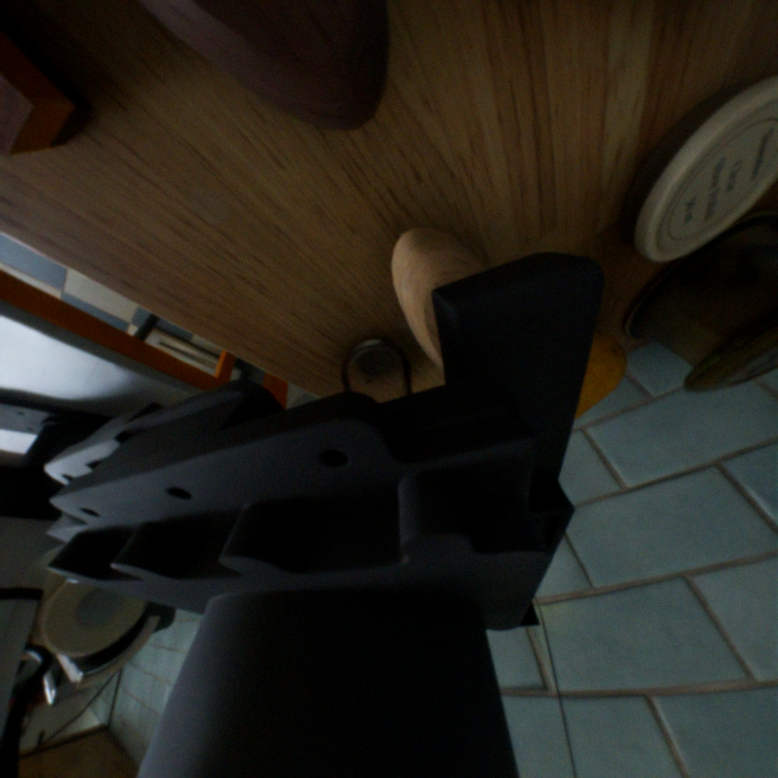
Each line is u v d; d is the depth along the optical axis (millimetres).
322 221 104
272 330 146
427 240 83
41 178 72
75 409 249
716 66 76
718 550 167
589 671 186
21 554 157
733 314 133
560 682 193
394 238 116
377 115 79
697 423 203
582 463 250
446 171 97
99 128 67
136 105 65
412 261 85
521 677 211
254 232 102
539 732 187
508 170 99
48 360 195
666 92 82
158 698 591
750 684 133
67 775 497
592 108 85
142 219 89
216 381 310
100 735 682
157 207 87
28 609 141
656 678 161
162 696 582
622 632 184
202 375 295
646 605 181
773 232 126
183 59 60
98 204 82
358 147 86
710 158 85
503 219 117
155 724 553
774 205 128
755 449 173
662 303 167
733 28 67
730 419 189
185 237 98
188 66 62
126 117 67
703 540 175
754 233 129
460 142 89
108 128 67
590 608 202
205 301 123
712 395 202
